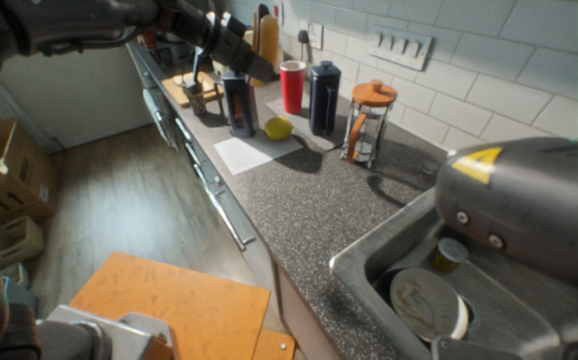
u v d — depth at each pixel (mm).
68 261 1457
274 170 670
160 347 435
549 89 489
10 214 1575
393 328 385
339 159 698
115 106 2333
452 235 653
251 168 678
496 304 563
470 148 111
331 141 757
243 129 759
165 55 1420
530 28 477
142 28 317
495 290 585
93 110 2253
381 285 585
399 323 390
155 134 2455
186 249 1498
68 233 1604
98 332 387
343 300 419
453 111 659
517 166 89
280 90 1047
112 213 1719
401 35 685
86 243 1545
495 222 93
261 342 1123
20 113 1915
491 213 94
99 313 590
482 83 579
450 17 579
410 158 694
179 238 1557
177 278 649
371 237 505
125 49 2067
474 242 609
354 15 796
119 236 1578
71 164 2133
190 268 1408
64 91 2060
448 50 610
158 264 679
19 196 1546
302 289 434
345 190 609
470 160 105
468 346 165
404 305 553
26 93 1937
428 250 666
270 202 585
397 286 559
